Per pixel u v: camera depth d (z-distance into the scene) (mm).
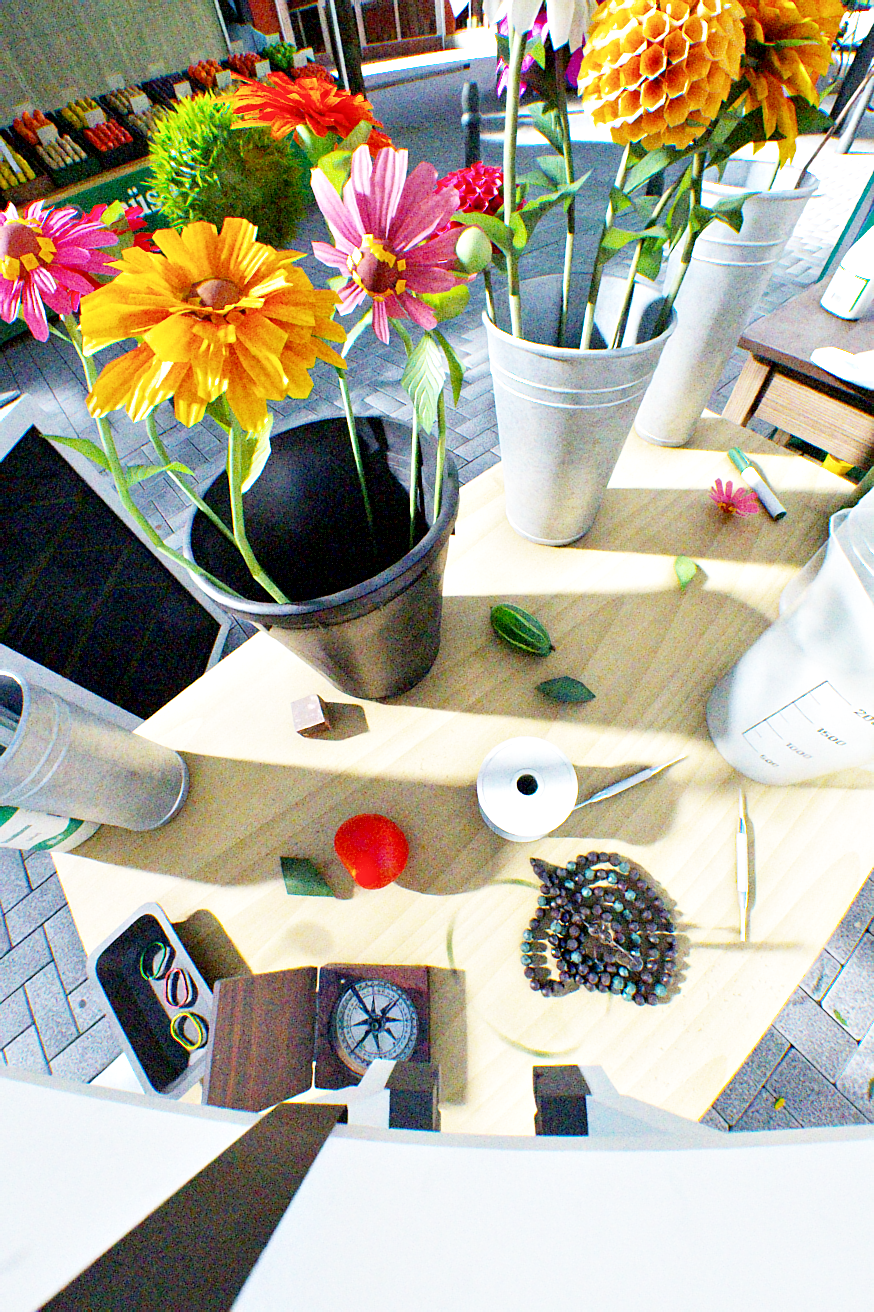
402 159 140
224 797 424
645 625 464
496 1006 320
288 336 115
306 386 124
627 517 537
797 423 682
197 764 444
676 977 314
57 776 285
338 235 160
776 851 347
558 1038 305
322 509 401
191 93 3059
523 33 177
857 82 3806
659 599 477
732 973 310
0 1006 964
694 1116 270
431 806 402
